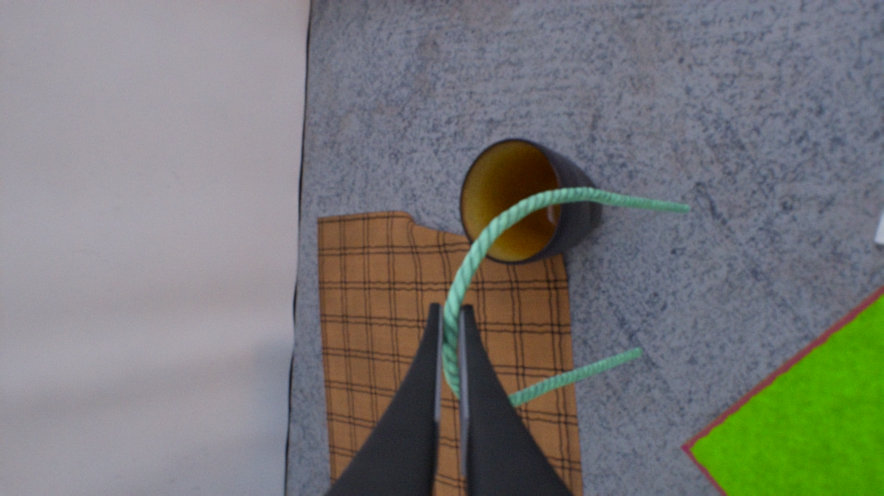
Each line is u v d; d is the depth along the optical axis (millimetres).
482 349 174
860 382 357
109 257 538
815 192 372
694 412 421
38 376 505
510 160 435
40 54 482
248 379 671
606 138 457
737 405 400
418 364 163
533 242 459
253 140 640
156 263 571
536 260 396
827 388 368
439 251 553
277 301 689
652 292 437
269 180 663
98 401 547
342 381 652
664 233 431
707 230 412
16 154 479
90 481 549
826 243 369
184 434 617
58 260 507
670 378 430
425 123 570
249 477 686
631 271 447
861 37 355
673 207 331
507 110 512
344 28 639
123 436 570
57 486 528
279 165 670
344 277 646
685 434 425
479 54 529
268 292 676
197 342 614
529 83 498
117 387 557
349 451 647
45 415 515
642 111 439
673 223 427
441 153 559
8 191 478
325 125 662
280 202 676
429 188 569
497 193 452
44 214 498
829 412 368
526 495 115
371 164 618
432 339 178
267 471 704
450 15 548
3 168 474
